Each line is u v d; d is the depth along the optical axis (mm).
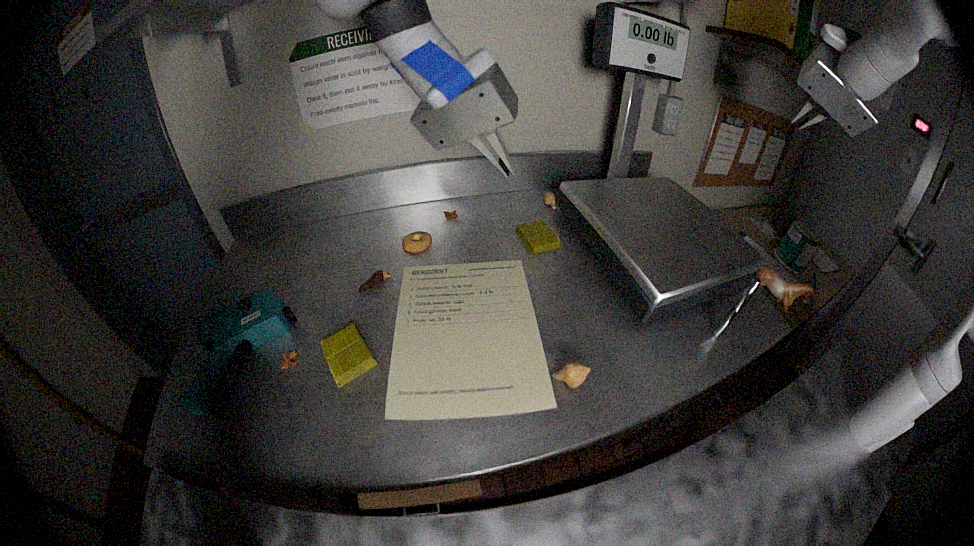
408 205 693
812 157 889
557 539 192
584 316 442
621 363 376
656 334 409
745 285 453
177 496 154
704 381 339
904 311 430
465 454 292
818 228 936
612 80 619
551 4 475
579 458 996
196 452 231
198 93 384
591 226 526
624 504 210
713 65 608
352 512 778
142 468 613
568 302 464
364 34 445
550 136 697
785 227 945
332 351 373
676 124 685
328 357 365
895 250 484
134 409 766
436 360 386
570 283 496
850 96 155
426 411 330
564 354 392
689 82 643
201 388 278
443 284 494
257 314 378
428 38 258
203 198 539
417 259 544
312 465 263
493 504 872
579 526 200
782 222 977
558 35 527
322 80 481
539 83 599
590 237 531
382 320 437
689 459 233
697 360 366
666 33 395
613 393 343
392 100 554
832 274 698
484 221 637
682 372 355
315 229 628
